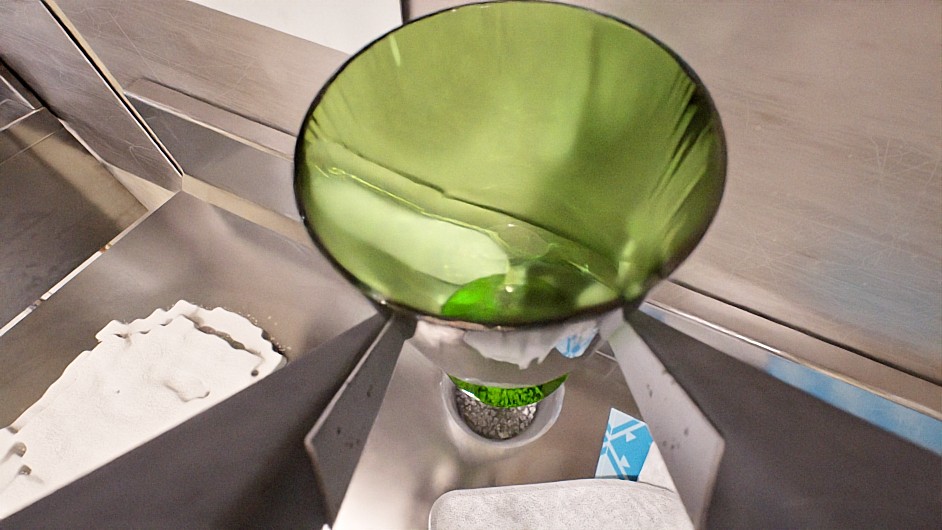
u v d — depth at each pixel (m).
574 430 0.285
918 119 0.132
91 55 0.332
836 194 0.162
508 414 0.282
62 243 0.518
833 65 0.130
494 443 0.239
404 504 0.253
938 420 0.209
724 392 0.066
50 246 0.507
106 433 0.239
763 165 0.165
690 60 0.146
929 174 0.142
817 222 0.174
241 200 0.366
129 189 0.587
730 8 0.130
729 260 0.212
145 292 0.321
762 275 0.210
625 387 0.305
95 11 0.275
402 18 0.177
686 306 0.233
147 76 0.312
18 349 0.289
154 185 0.525
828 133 0.146
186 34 0.253
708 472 0.059
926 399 0.211
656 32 0.144
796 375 0.229
